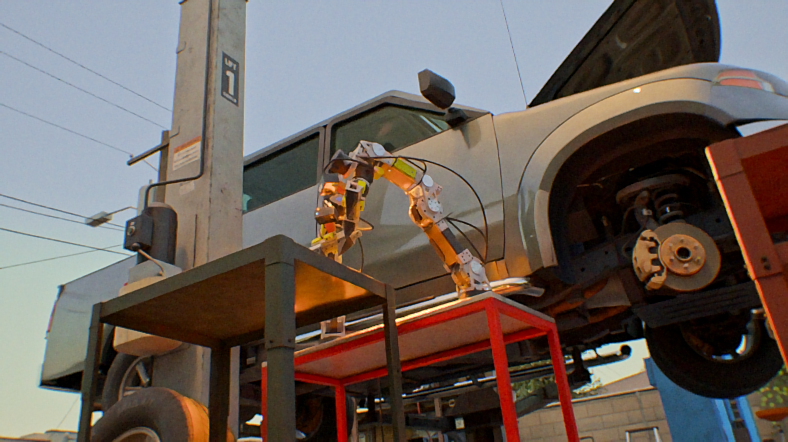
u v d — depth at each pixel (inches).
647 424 382.89
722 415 294.27
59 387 187.42
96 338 68.84
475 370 179.27
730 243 122.75
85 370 67.99
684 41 151.48
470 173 125.76
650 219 114.41
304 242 143.88
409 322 71.71
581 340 154.51
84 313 181.94
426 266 124.68
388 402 196.22
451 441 393.85
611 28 132.57
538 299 126.20
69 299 189.98
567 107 119.48
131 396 97.35
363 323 123.52
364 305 75.19
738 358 143.94
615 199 129.95
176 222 115.81
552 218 121.82
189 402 91.20
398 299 126.86
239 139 132.16
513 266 115.48
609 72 142.01
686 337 148.10
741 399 292.34
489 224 119.38
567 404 72.00
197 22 142.78
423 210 76.03
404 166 77.25
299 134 166.38
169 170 129.17
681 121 113.56
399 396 67.88
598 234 129.69
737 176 45.93
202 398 103.05
